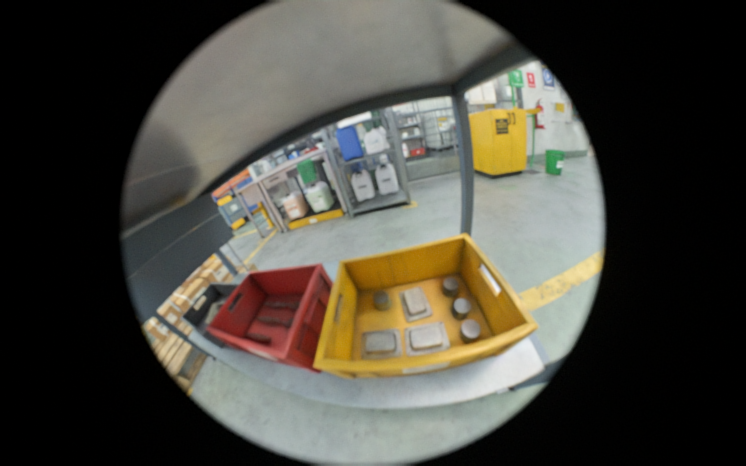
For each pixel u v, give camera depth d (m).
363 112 0.397
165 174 0.184
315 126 0.426
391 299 0.450
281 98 0.211
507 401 0.184
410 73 0.241
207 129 0.168
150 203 0.226
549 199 0.843
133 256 0.174
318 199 1.900
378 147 1.438
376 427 0.254
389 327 0.369
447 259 0.419
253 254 1.728
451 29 0.096
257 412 0.297
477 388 0.173
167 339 0.487
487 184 1.493
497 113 1.126
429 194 1.716
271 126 0.324
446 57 0.173
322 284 0.455
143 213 0.232
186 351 0.424
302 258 1.306
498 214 0.975
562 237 0.525
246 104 0.173
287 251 1.514
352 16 0.077
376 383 0.255
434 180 2.127
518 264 0.573
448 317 0.335
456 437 0.163
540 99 1.067
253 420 0.263
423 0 0.056
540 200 0.889
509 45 0.098
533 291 0.426
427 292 0.428
